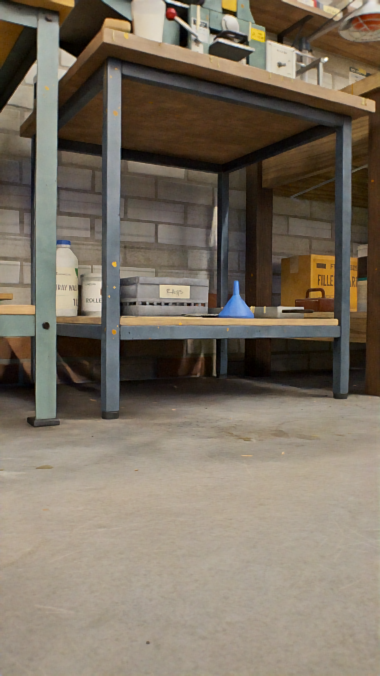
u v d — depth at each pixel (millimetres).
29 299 1724
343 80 2317
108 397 1161
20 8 1041
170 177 1945
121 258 1865
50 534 542
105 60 1148
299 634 370
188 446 924
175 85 1215
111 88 1141
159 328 1214
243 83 1269
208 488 696
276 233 2175
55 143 1079
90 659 341
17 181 1694
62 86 1298
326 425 1113
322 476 751
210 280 2034
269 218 2021
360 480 732
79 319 1391
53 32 1069
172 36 1310
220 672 329
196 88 1239
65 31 1404
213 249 2039
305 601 415
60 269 1604
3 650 348
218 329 1287
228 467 795
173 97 1356
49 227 1080
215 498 657
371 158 1541
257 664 337
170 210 1948
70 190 1776
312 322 1433
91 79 1224
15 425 1087
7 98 1426
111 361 1161
